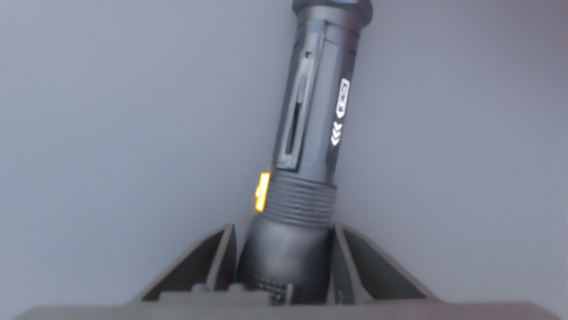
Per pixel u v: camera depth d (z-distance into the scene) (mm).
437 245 159
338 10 130
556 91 157
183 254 121
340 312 70
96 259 160
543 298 159
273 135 158
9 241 160
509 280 159
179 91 158
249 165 158
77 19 157
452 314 69
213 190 159
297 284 124
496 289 159
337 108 133
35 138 158
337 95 132
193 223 159
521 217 158
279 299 124
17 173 159
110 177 159
